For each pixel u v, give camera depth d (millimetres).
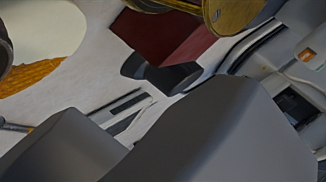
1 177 136
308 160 139
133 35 263
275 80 674
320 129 643
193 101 119
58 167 157
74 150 164
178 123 110
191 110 115
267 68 688
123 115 450
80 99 372
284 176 121
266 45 691
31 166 147
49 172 153
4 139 329
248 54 684
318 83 660
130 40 265
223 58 727
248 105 111
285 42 699
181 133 104
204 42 288
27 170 146
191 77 365
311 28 527
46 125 167
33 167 148
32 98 293
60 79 297
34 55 217
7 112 284
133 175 96
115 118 442
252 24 519
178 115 115
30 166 147
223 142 98
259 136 112
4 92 235
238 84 119
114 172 101
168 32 251
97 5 234
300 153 135
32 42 203
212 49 584
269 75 685
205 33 266
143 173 95
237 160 101
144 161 100
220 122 103
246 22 196
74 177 162
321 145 630
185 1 159
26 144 154
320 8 495
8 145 350
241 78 122
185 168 90
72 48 241
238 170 101
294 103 652
